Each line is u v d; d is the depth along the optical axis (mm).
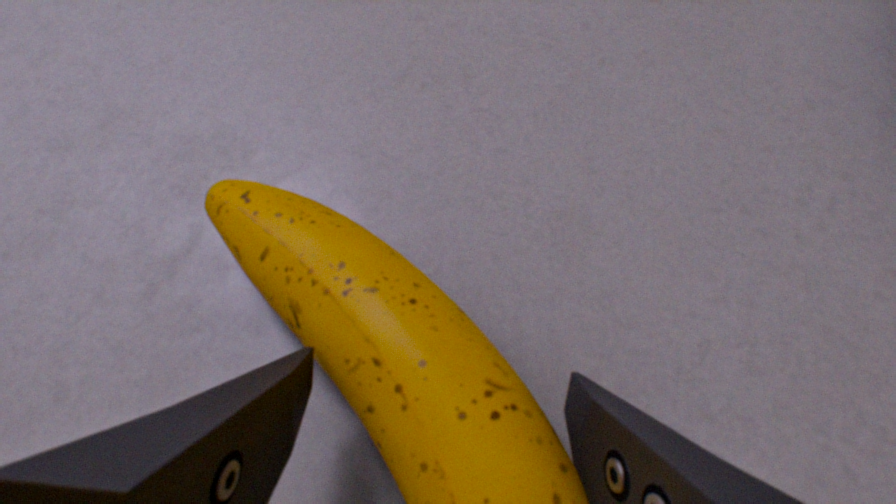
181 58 185
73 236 149
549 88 179
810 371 131
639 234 150
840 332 136
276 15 197
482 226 151
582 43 190
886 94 179
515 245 148
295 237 113
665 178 160
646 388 129
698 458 74
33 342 133
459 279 143
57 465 55
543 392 128
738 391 128
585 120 172
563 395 128
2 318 136
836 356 133
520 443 91
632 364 132
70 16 196
